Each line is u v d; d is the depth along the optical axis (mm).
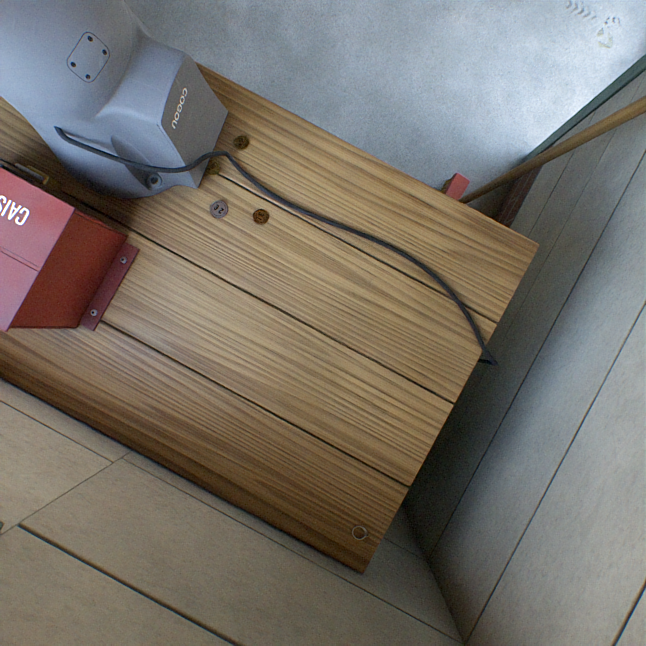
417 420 546
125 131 442
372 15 1470
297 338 549
